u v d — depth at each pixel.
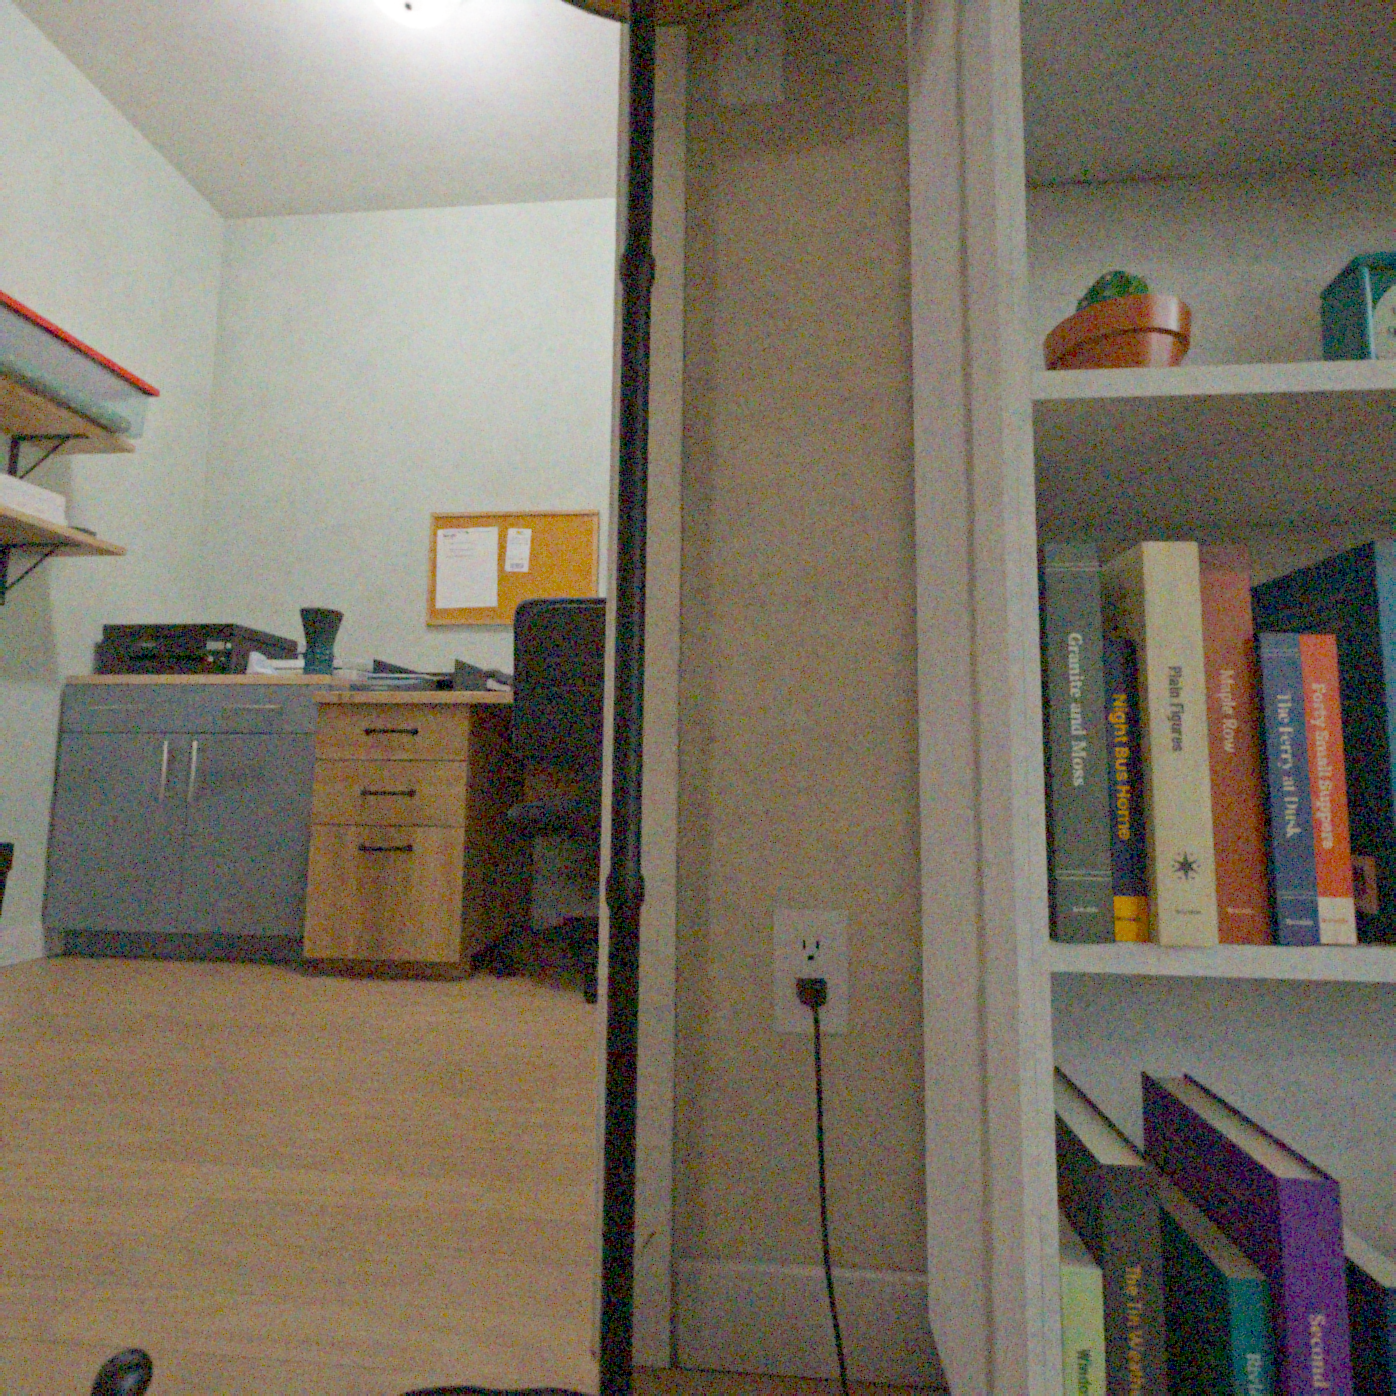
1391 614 0.465
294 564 2.828
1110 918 0.452
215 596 2.843
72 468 2.341
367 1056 1.486
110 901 2.218
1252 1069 0.673
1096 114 0.680
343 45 2.268
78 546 2.125
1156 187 0.755
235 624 2.366
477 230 2.892
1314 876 0.449
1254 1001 0.678
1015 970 0.451
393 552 2.798
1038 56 0.626
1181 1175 0.533
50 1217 0.943
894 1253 0.718
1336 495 0.636
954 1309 0.596
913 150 0.776
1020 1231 0.441
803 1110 0.737
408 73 2.356
